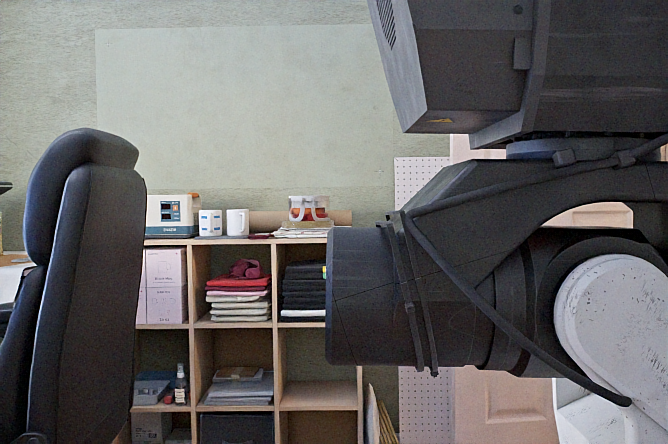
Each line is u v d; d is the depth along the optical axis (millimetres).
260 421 2144
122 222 1327
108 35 2418
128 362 1515
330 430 2424
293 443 2429
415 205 477
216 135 2424
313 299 2111
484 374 2196
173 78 2419
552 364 392
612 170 426
